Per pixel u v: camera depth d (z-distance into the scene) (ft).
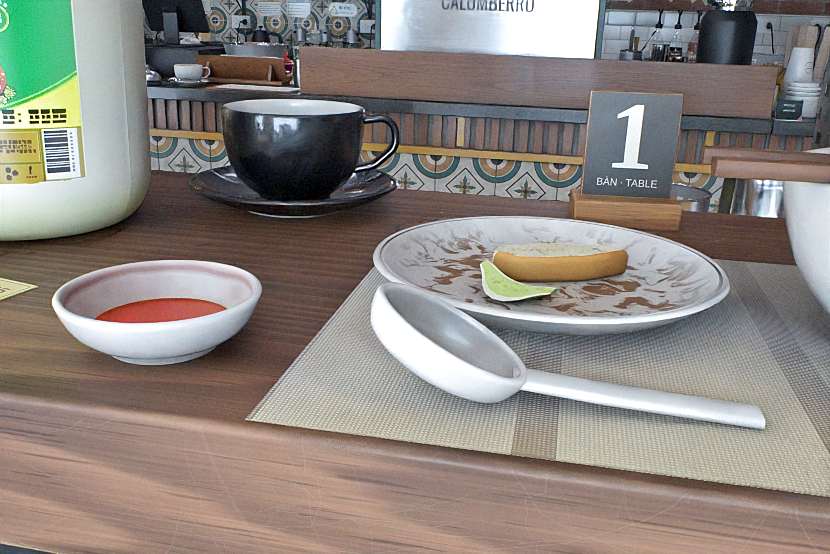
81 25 1.387
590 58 7.905
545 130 8.293
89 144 1.451
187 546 0.929
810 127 7.559
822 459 0.831
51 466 0.936
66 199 1.449
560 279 1.285
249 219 1.716
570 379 0.926
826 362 1.072
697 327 1.180
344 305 1.221
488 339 0.976
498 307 1.171
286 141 1.647
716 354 1.086
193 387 0.951
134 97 1.536
